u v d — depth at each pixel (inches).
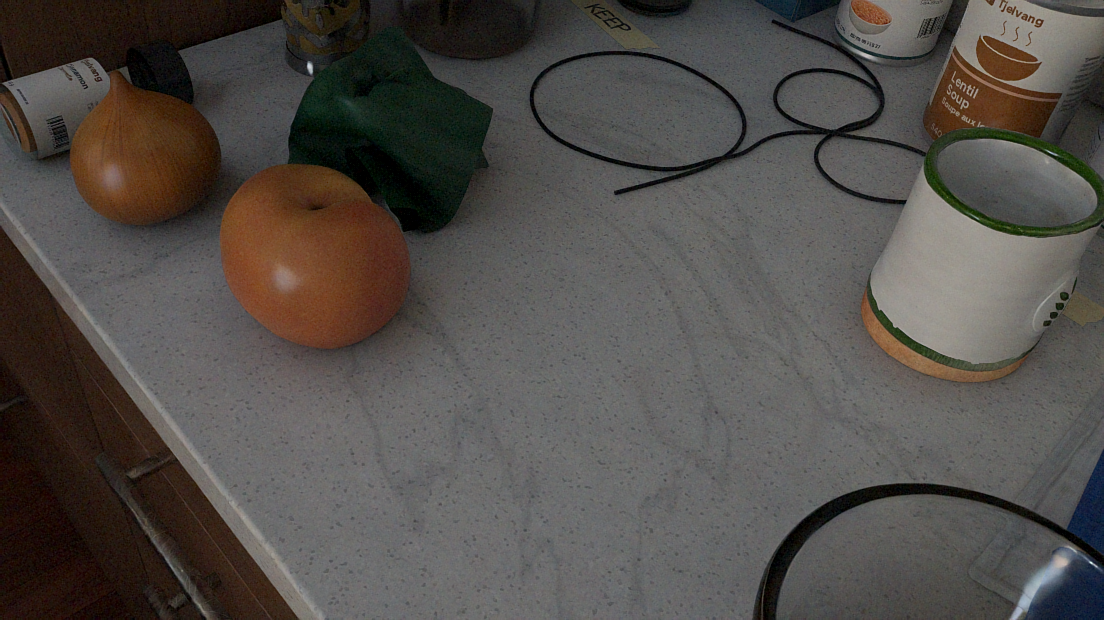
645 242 22.38
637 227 22.72
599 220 22.78
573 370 19.49
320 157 21.82
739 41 29.04
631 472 17.90
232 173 22.82
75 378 30.79
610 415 18.78
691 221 23.04
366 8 25.26
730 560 16.80
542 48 27.82
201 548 26.81
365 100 20.68
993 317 18.98
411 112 21.08
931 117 25.94
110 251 20.70
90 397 30.16
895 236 19.90
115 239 20.96
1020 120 24.21
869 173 24.98
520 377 19.25
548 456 17.99
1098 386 20.43
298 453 17.56
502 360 19.52
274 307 17.58
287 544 16.29
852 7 28.53
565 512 17.18
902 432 19.11
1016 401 19.94
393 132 20.91
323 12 24.51
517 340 19.93
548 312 20.56
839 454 18.60
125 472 22.18
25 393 42.87
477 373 19.22
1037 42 22.91
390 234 17.93
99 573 54.96
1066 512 17.98
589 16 29.27
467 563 16.33
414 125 21.14
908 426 19.23
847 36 28.99
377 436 17.97
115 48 25.20
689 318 20.79
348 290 17.42
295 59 25.77
